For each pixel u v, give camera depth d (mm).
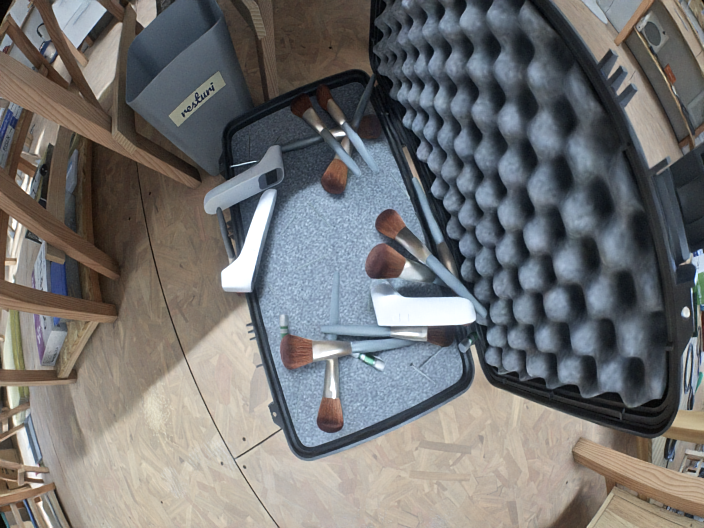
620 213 91
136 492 408
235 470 440
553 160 142
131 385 460
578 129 106
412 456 448
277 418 325
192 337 483
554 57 104
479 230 257
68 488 354
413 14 228
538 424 448
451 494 431
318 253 377
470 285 332
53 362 351
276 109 413
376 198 389
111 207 536
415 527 420
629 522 146
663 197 59
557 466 426
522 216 196
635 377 93
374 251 278
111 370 464
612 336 118
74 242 316
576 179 120
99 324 482
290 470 443
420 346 356
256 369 475
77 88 362
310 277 371
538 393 206
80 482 377
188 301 495
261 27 322
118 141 271
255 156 402
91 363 463
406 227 349
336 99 418
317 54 592
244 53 602
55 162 273
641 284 77
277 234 381
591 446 376
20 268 513
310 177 395
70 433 412
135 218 527
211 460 441
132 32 369
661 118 661
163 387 464
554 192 147
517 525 405
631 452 401
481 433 452
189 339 482
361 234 380
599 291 117
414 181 360
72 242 308
